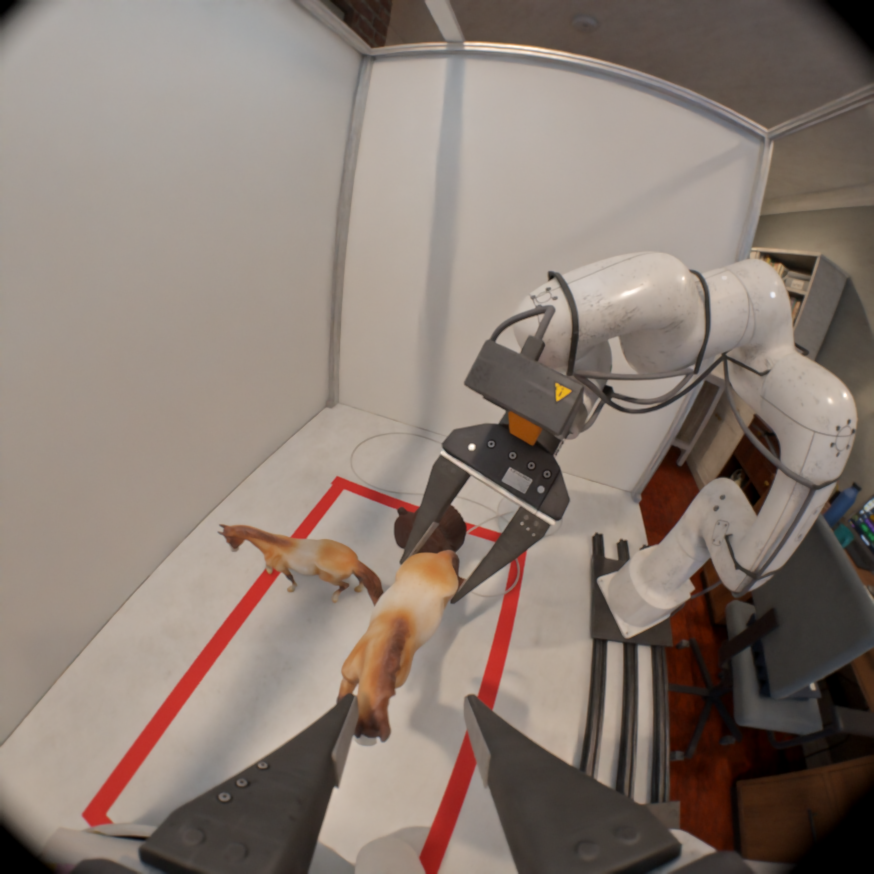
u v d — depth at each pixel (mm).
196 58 159
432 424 830
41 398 178
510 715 301
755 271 162
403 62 394
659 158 359
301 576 454
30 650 135
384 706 112
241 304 461
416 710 304
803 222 999
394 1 691
